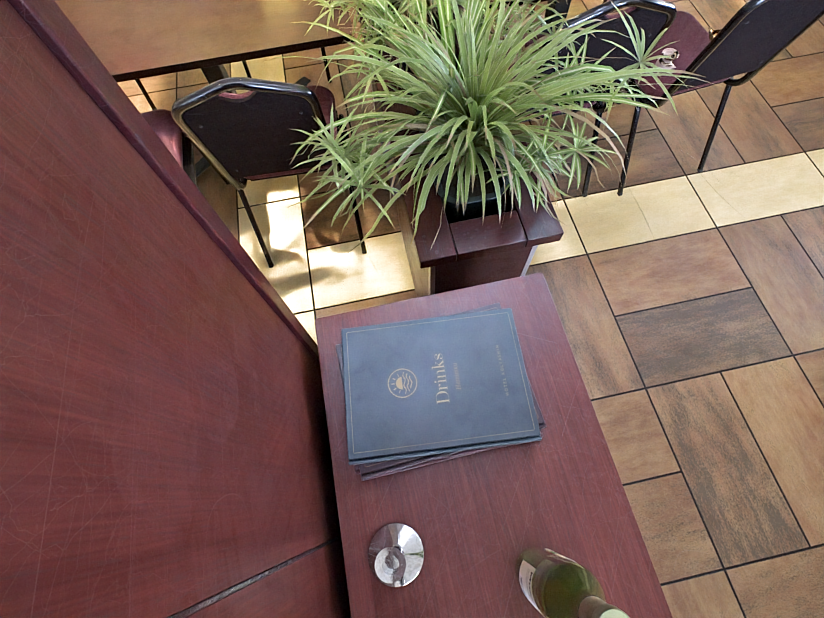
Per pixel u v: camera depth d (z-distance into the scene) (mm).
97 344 267
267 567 453
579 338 1748
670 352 1712
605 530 682
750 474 1524
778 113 2196
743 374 1667
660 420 1609
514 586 656
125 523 259
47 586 200
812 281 1815
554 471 720
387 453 702
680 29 1773
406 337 782
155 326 335
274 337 652
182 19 1478
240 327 518
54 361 231
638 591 648
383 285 1876
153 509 288
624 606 642
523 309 840
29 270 227
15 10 256
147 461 292
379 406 733
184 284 397
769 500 1489
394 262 1921
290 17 1463
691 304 1791
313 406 817
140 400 298
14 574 186
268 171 1491
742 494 1499
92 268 276
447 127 768
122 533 255
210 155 1342
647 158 2108
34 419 212
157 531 287
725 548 1436
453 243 956
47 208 249
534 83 958
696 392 1645
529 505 701
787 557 1420
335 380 795
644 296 1813
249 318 557
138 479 279
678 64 1695
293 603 506
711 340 1726
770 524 1460
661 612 637
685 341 1728
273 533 489
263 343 593
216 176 2155
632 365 1696
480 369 753
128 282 312
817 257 1859
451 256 945
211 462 379
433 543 683
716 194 2009
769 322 1748
